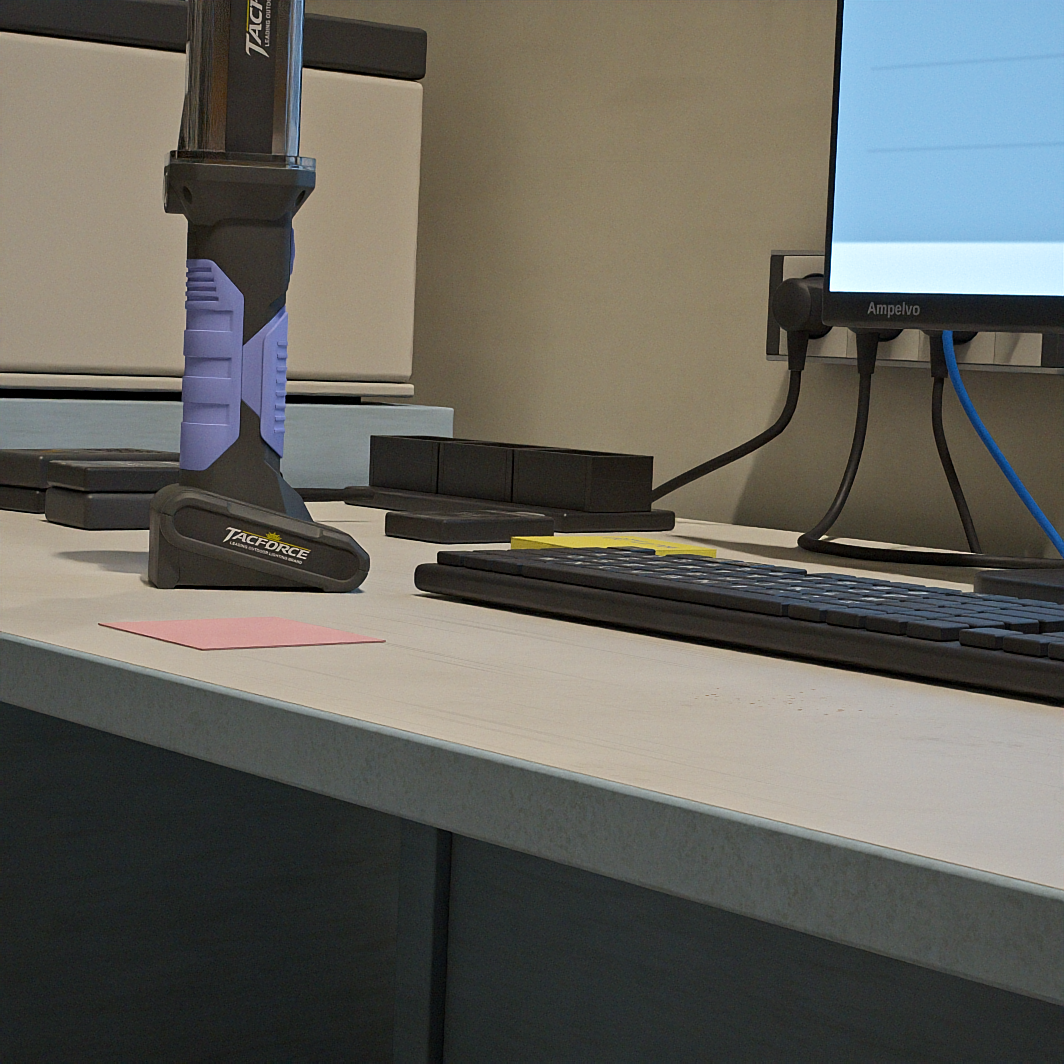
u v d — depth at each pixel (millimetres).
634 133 1750
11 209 1594
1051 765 688
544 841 654
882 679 857
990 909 539
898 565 1332
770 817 594
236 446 1056
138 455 1481
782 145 1640
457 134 1904
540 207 1830
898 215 1245
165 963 1701
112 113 1635
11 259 1597
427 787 692
